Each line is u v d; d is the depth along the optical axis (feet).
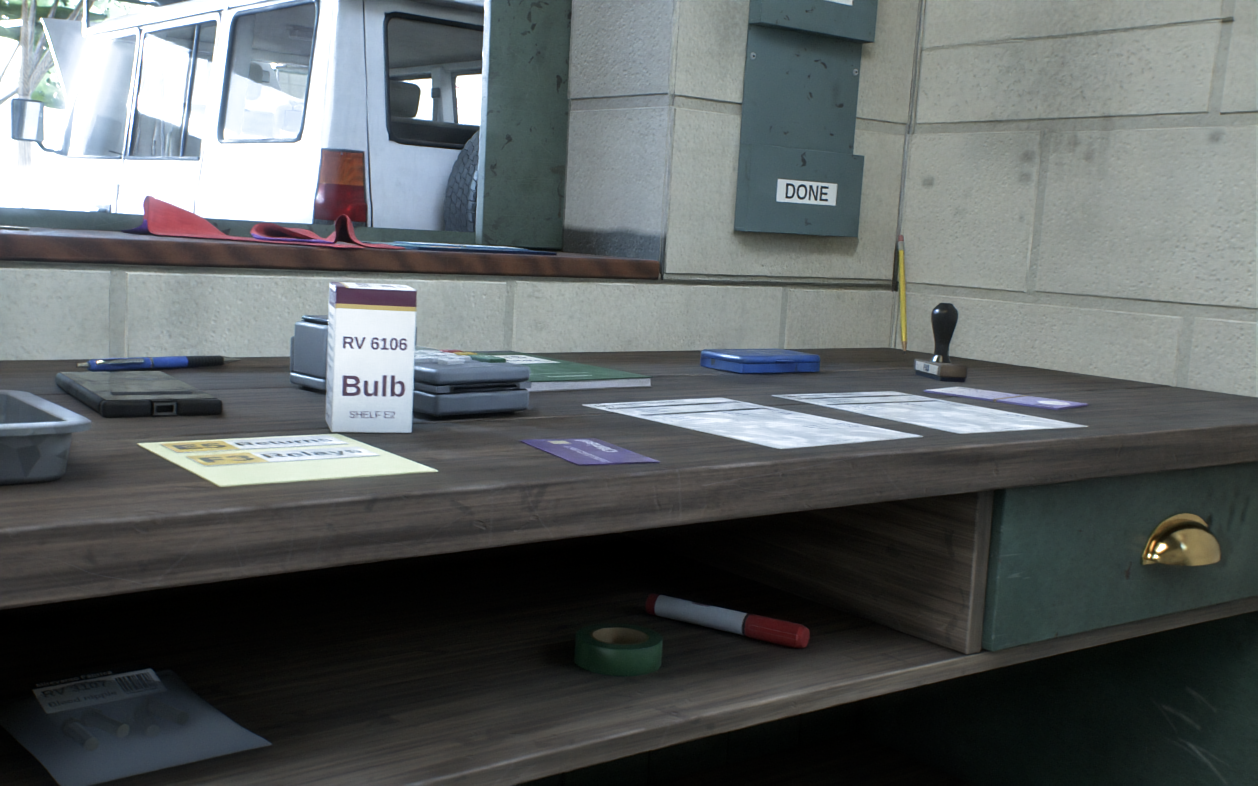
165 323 4.002
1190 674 4.755
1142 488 3.774
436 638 3.321
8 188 24.100
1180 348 4.933
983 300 5.566
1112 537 3.717
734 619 3.472
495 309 4.683
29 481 2.192
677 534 4.299
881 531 3.640
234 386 3.468
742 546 4.065
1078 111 5.213
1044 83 5.324
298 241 4.359
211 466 2.398
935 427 3.433
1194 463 3.785
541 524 2.462
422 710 2.843
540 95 5.477
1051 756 5.194
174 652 3.133
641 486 2.595
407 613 3.513
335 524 2.211
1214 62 4.810
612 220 5.330
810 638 3.498
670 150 5.054
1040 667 5.214
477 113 38.968
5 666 3.003
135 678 2.797
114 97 24.540
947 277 5.702
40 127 21.849
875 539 3.657
